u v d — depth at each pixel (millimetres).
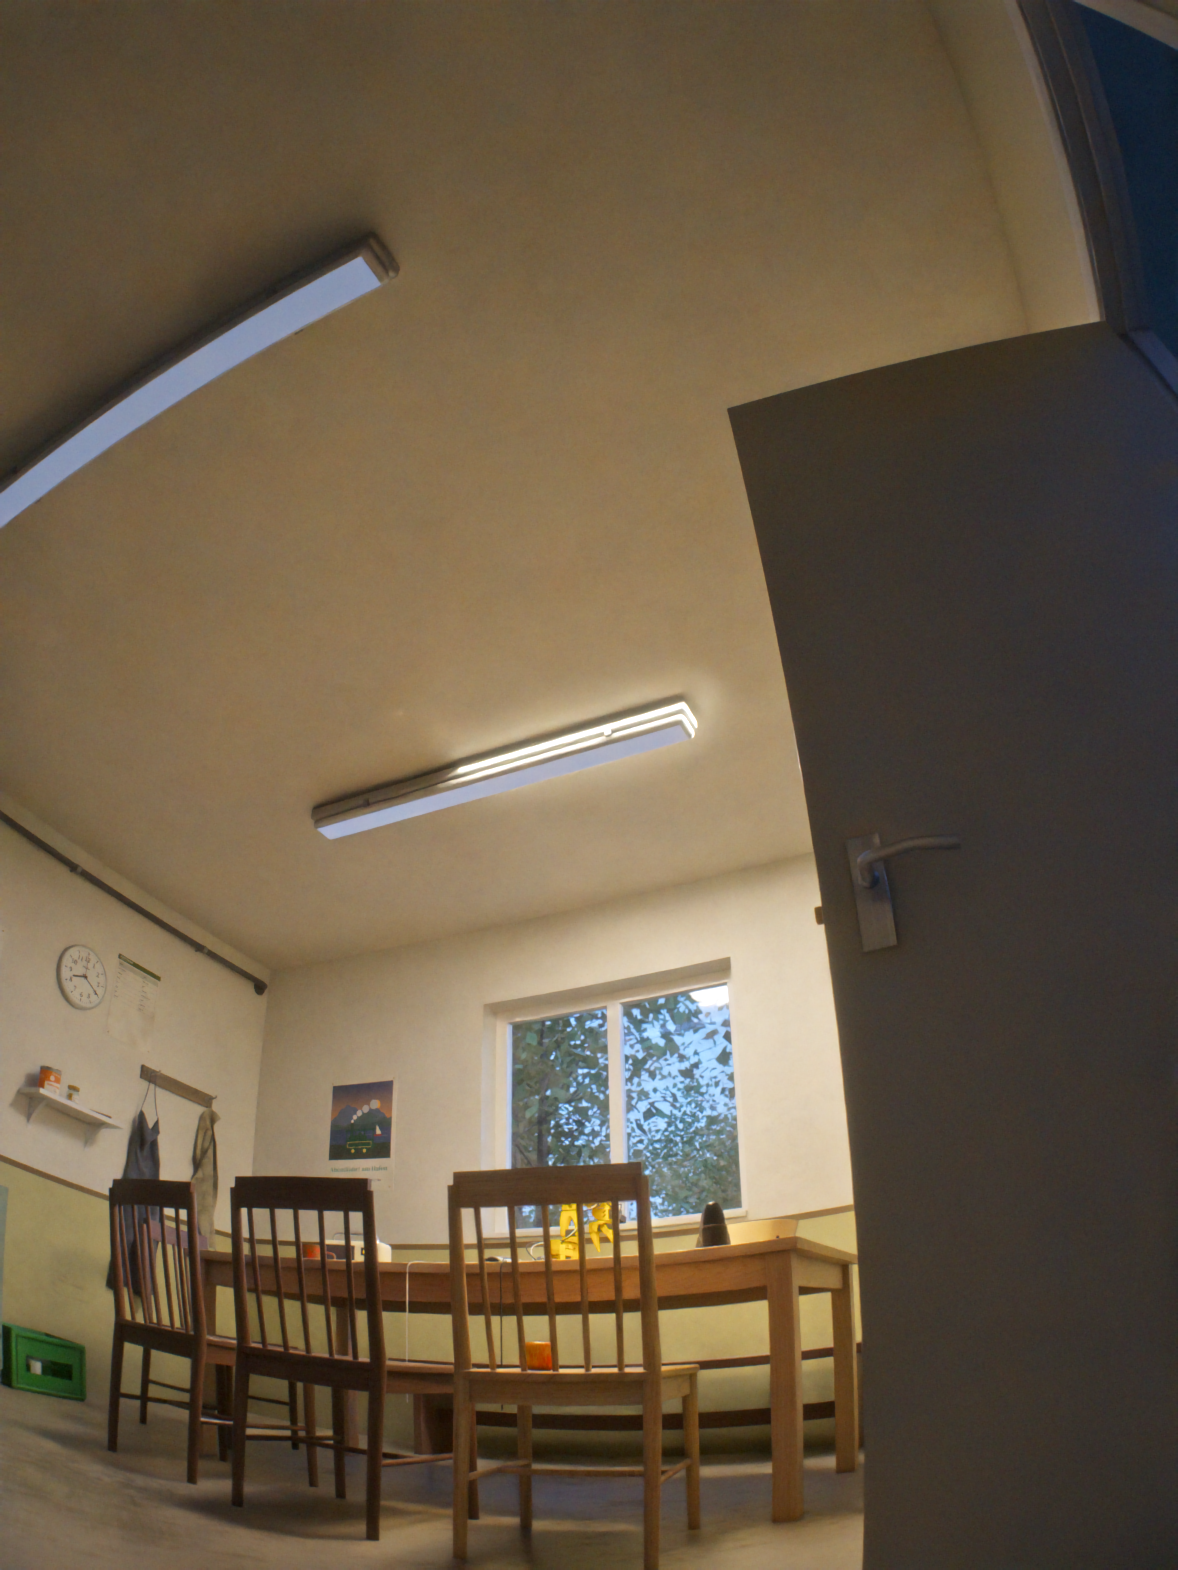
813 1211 3372
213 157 1719
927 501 1394
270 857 4215
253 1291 2694
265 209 1860
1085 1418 661
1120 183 1207
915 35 1474
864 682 1271
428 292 2096
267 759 3614
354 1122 4476
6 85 1398
